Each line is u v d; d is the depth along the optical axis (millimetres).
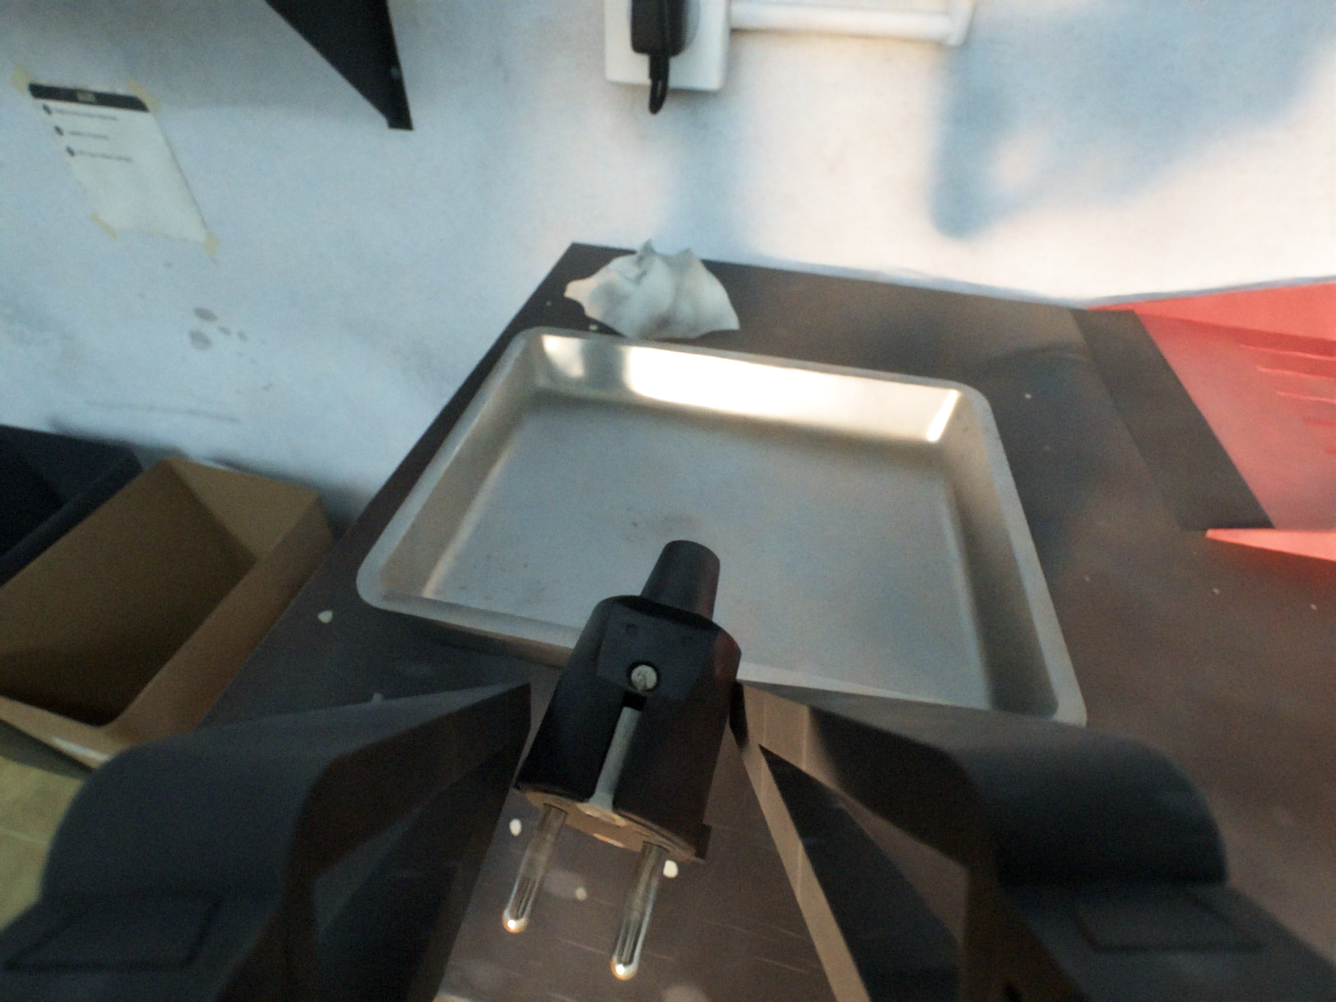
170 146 616
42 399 985
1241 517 323
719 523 315
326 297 698
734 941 195
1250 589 297
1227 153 419
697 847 105
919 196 482
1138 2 380
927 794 58
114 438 1010
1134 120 419
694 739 105
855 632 271
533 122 516
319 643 266
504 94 506
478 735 93
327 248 653
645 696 105
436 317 679
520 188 557
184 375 855
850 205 499
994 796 51
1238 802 227
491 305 650
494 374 341
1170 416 385
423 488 277
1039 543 315
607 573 291
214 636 726
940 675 257
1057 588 295
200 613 1012
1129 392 407
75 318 830
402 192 588
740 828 218
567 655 242
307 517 840
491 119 522
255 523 960
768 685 112
